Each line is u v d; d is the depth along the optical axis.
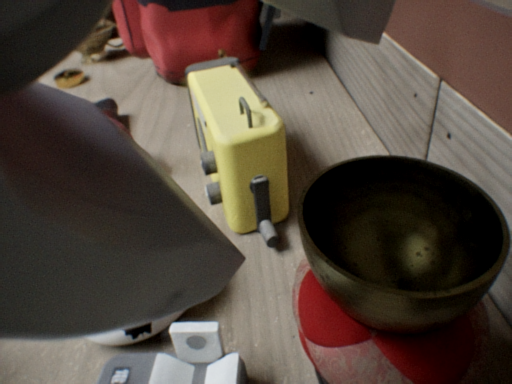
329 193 0.211
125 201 0.076
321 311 0.188
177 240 0.073
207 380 0.218
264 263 0.313
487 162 0.270
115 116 0.511
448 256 0.195
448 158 0.320
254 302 0.284
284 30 0.816
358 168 0.213
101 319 0.065
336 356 0.177
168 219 0.079
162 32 0.560
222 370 0.214
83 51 0.735
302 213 0.182
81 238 0.053
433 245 0.204
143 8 0.552
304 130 0.478
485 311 0.188
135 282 0.067
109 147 0.097
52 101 0.105
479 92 0.264
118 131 0.112
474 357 0.174
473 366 0.173
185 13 0.544
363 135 0.455
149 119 0.541
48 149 0.074
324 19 0.079
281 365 0.246
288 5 0.085
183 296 0.085
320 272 0.163
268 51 0.723
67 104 0.109
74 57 0.794
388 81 0.423
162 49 0.575
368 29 0.088
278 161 0.311
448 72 0.299
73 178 0.070
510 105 0.237
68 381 0.252
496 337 0.249
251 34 0.593
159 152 0.468
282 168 0.318
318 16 0.080
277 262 0.312
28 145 0.068
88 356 0.264
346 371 0.174
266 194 0.314
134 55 0.627
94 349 0.267
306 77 0.609
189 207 0.091
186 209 0.088
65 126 0.094
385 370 0.167
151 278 0.070
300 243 0.327
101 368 0.256
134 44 0.604
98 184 0.076
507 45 0.234
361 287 0.146
